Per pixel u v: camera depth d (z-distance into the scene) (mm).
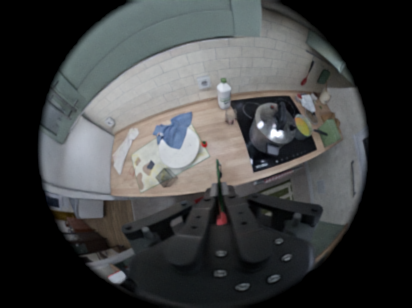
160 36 118
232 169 564
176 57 396
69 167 293
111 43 81
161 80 511
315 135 512
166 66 433
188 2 52
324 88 499
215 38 177
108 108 545
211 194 92
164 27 100
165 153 648
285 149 534
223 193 90
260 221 61
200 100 734
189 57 411
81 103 163
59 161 203
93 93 167
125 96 523
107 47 84
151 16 66
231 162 577
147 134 744
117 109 593
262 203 58
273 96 672
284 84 602
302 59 326
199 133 668
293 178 1206
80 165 404
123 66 151
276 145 422
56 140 175
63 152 250
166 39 129
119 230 1312
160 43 135
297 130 487
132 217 1395
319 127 491
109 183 671
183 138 660
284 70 472
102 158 655
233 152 594
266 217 63
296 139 536
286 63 410
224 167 575
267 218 61
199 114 718
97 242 848
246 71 523
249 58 430
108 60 114
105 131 726
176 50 358
